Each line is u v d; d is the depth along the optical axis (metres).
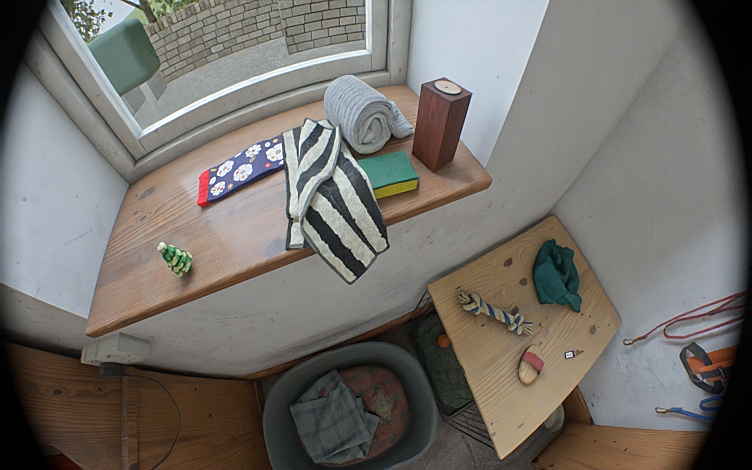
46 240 0.159
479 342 0.609
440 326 1.167
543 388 0.515
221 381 0.736
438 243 0.532
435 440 0.923
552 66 0.221
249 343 0.570
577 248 0.760
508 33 0.213
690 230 0.317
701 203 0.277
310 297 0.474
